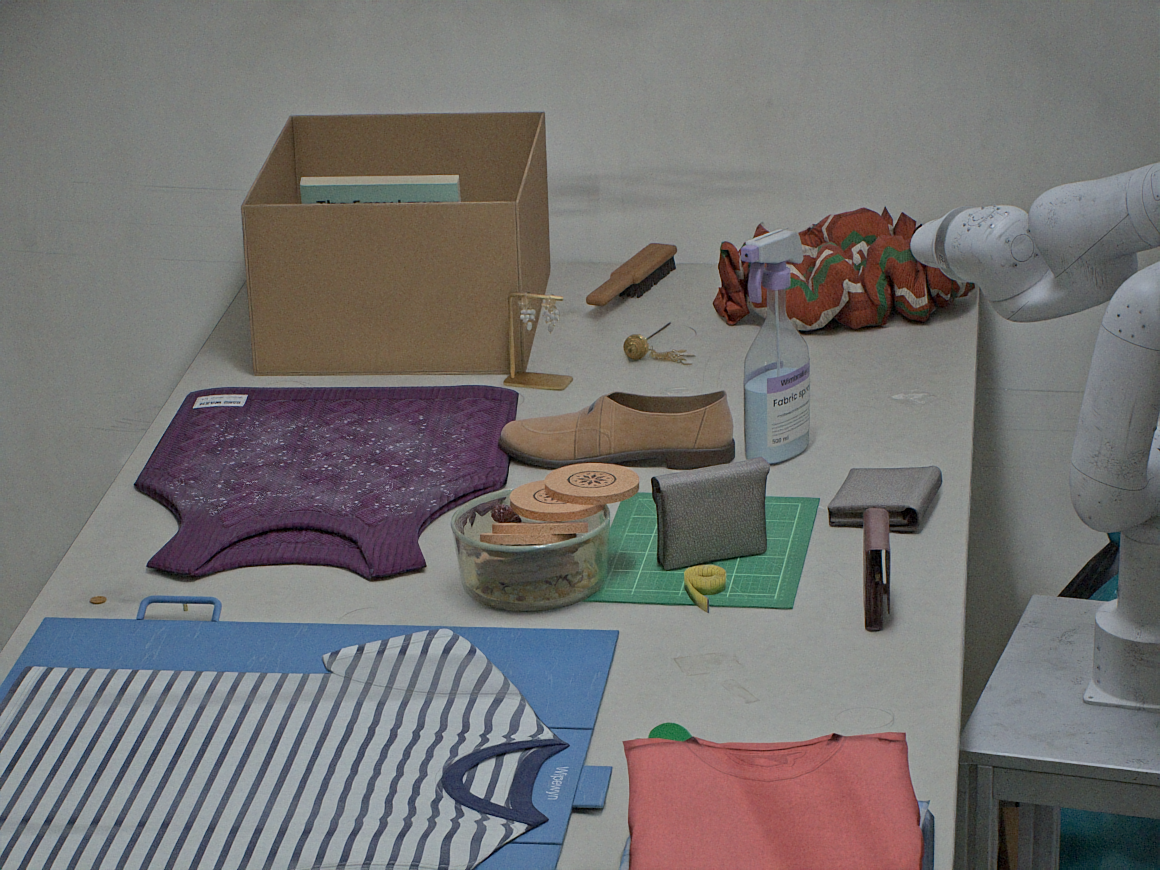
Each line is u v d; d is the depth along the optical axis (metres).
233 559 3.582
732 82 4.361
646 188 4.441
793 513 3.645
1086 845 3.881
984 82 4.312
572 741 3.143
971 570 4.615
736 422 3.911
